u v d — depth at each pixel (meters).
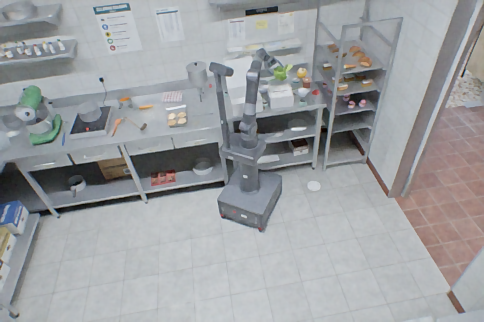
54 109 3.336
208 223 3.312
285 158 3.662
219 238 3.181
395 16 2.759
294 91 3.272
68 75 3.167
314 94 3.205
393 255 2.936
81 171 3.679
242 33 3.138
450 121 4.153
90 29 2.920
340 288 2.760
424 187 3.447
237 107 2.993
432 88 2.511
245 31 3.130
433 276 2.779
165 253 3.105
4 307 2.630
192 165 3.627
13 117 3.277
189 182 3.452
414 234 3.069
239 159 2.823
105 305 2.794
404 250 2.963
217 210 3.419
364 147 3.736
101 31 2.942
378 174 3.504
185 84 3.397
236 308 2.702
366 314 2.601
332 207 3.347
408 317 2.565
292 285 2.806
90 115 2.984
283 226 3.227
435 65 2.374
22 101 2.739
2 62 2.712
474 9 2.134
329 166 3.750
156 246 3.165
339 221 3.224
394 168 3.162
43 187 3.545
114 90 3.325
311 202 3.409
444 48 2.290
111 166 3.458
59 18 2.822
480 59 4.429
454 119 4.175
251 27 3.114
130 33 2.992
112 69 3.195
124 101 3.245
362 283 2.778
